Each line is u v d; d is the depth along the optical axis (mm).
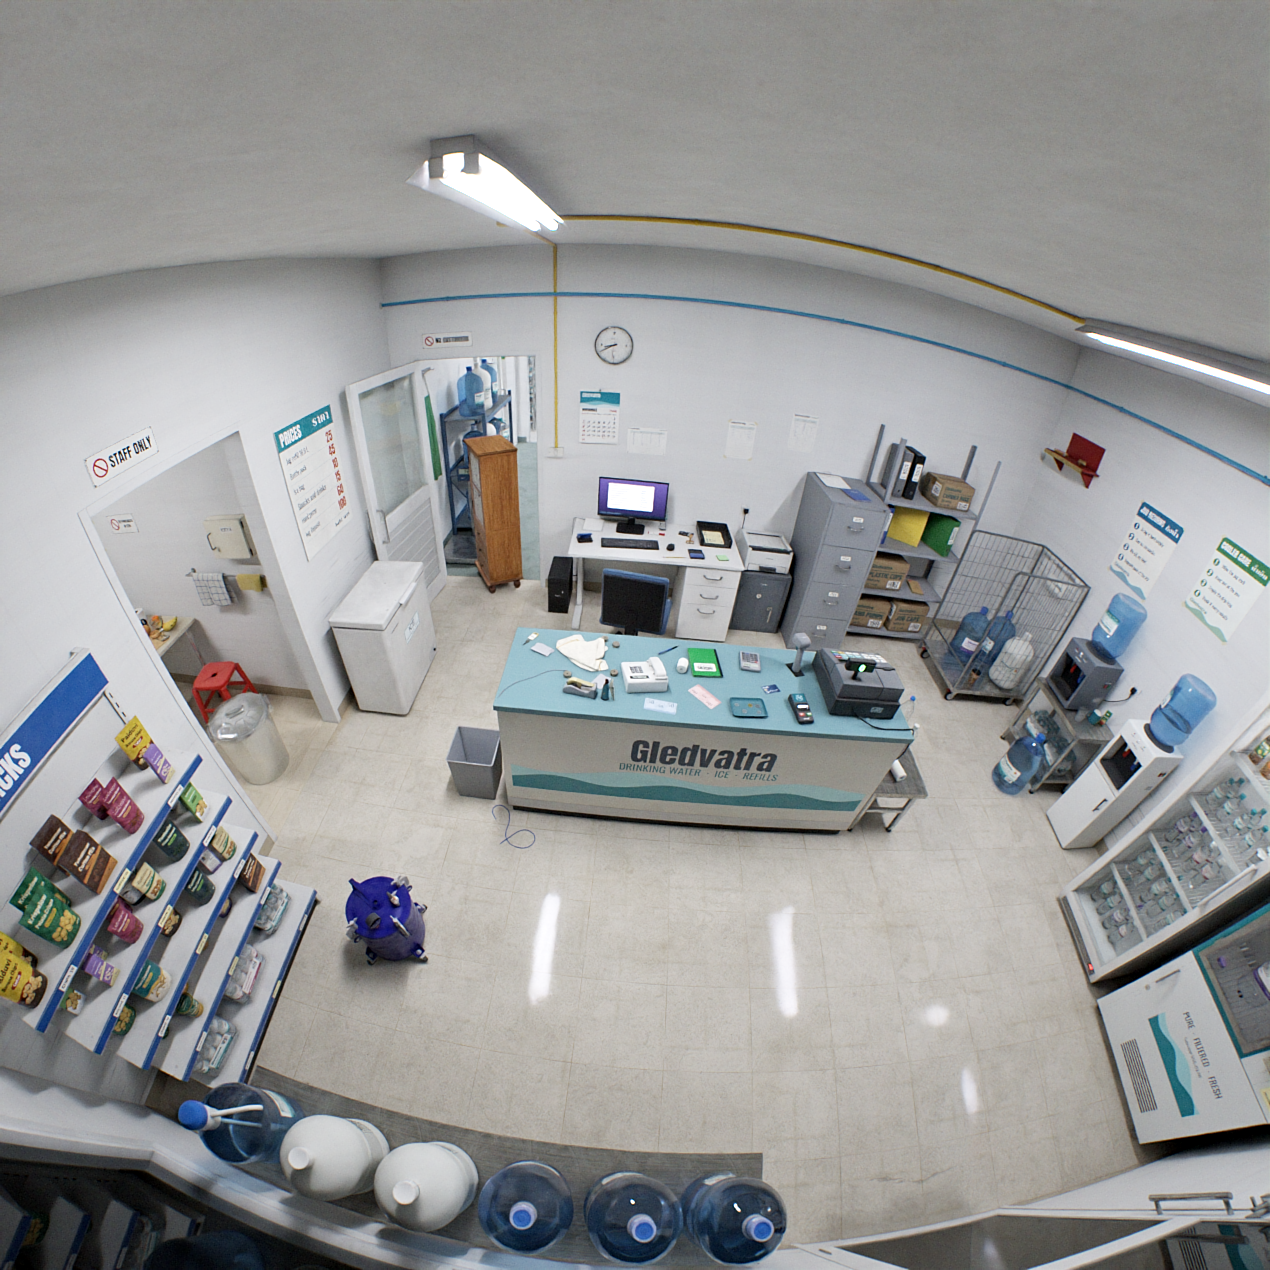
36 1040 1044
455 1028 1989
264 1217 938
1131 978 1663
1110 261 596
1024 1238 721
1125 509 2229
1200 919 1175
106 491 1425
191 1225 691
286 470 2505
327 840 2728
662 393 3426
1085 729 2392
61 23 140
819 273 2648
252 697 2905
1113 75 155
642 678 2314
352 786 3026
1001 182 482
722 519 4012
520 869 2624
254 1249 706
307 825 2798
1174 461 1764
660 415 3538
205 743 2112
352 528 3360
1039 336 2441
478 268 2977
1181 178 227
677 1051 1893
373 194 1069
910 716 3395
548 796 2743
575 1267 998
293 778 3059
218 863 1853
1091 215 441
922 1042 1753
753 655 2524
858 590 3548
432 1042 1934
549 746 2462
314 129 535
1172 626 1890
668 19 289
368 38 305
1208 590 1614
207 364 1776
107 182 470
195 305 1601
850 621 3738
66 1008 1055
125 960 1276
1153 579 2032
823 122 487
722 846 2695
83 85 223
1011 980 1874
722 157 766
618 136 697
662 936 2322
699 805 2624
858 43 263
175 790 1534
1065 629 2825
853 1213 1244
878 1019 1882
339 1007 2025
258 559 2825
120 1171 788
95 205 541
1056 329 2089
